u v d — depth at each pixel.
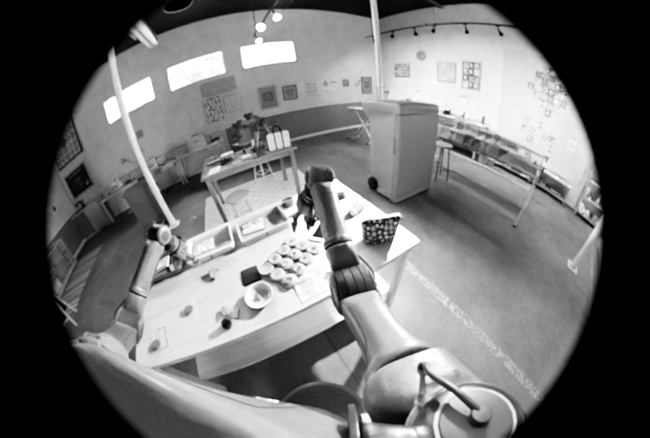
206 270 0.889
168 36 2.171
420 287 1.547
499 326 1.084
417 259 1.788
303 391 0.839
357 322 0.254
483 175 3.068
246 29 3.059
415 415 0.090
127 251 2.356
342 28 3.998
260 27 2.074
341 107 5.679
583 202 1.647
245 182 3.613
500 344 0.970
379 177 2.650
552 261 1.338
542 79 1.487
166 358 0.518
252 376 1.102
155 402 0.051
